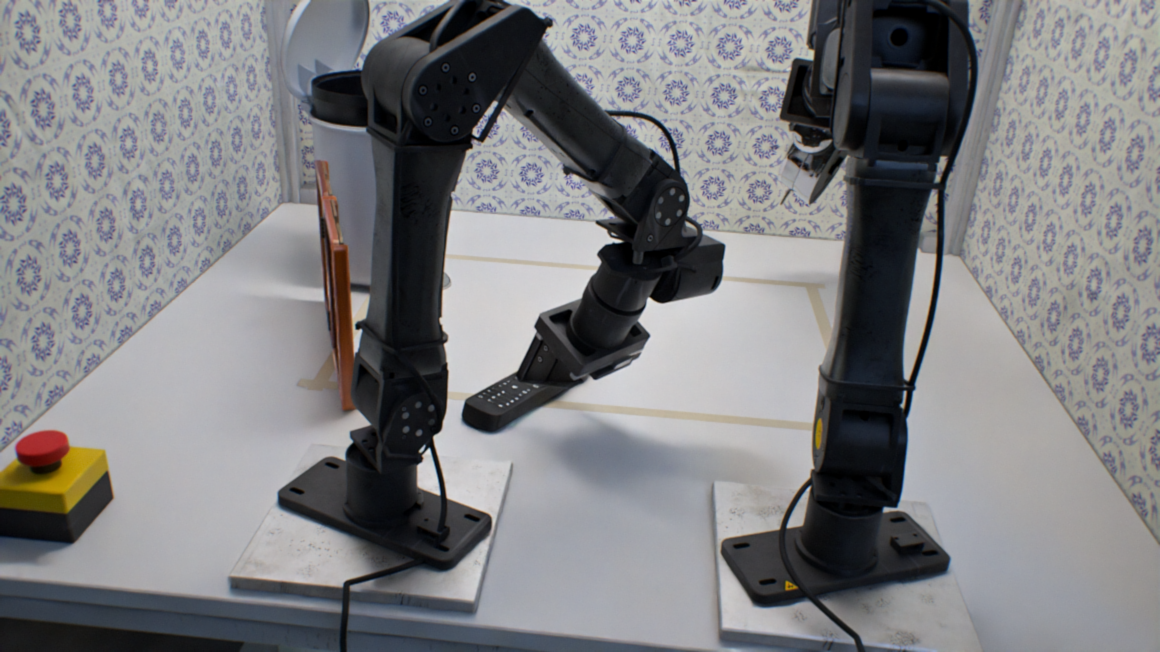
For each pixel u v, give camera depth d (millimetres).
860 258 773
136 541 859
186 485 934
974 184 1523
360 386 836
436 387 829
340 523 862
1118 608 842
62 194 1035
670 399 1123
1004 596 848
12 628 1947
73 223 1059
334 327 1154
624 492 957
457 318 1286
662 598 824
